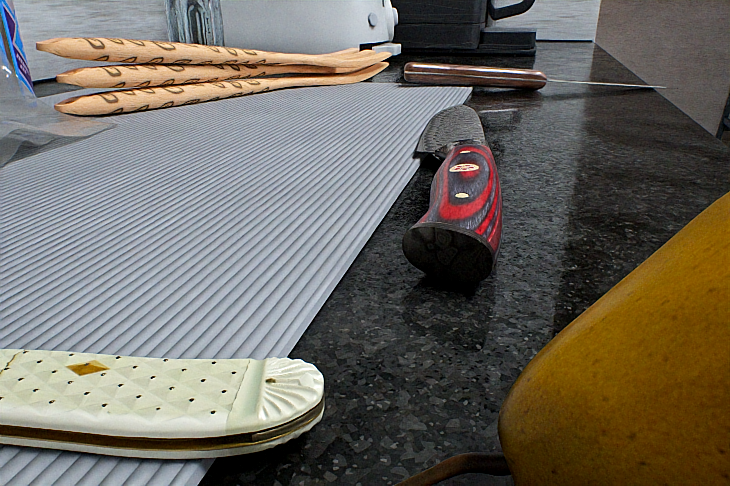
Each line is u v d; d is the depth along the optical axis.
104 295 0.145
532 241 0.186
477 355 0.126
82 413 0.091
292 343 0.128
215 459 0.098
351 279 0.161
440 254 0.151
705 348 0.057
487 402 0.112
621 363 0.064
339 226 0.188
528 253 0.177
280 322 0.132
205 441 0.091
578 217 0.206
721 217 0.067
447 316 0.142
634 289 0.070
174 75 0.395
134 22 0.686
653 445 0.058
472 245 0.145
